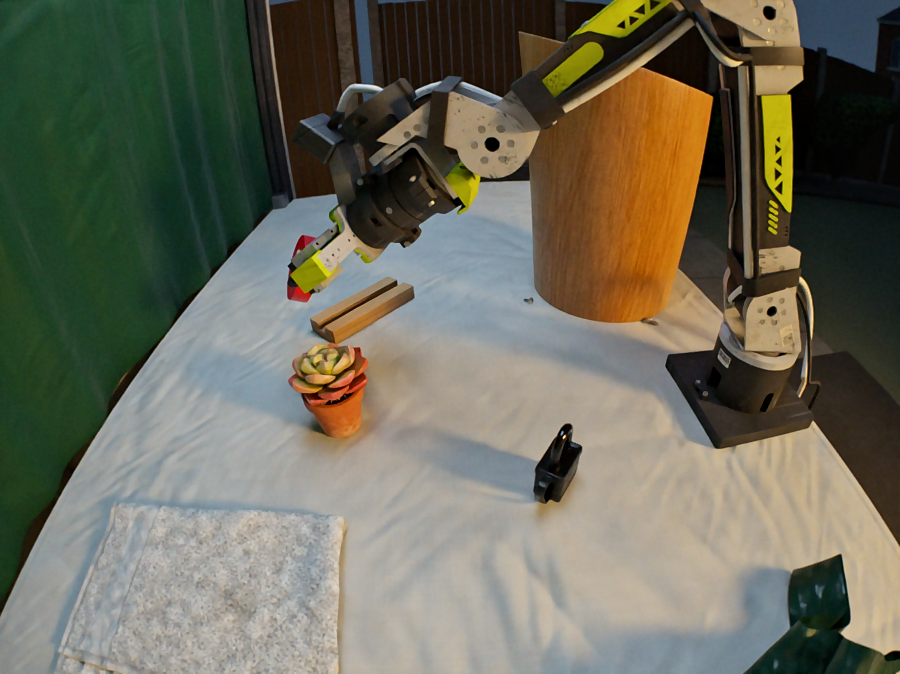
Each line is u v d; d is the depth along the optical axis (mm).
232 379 522
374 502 370
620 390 473
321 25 2463
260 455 417
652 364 506
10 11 246
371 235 396
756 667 187
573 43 266
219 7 745
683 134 430
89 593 258
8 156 299
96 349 476
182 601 263
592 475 380
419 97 371
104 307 494
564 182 507
